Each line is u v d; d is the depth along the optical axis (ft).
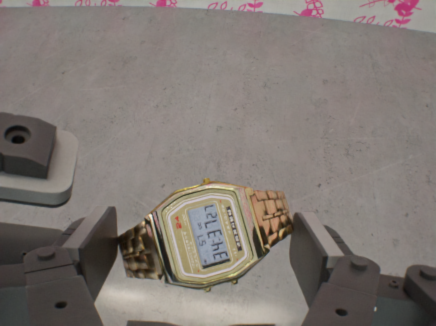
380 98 1.580
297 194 1.324
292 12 1.936
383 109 1.543
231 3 1.951
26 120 0.277
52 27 1.978
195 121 1.532
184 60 1.753
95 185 1.373
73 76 1.726
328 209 1.285
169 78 1.685
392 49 1.774
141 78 1.693
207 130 1.503
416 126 1.485
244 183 1.357
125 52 1.808
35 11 2.091
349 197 1.308
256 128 1.501
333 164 1.391
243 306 1.108
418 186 1.320
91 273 0.337
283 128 1.497
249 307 1.105
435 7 1.732
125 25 1.943
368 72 1.677
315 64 1.713
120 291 1.145
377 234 1.221
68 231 0.374
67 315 0.194
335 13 1.891
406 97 1.582
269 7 1.934
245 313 1.095
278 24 1.900
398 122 1.500
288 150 1.434
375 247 1.195
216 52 1.779
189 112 1.562
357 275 0.279
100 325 0.188
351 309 0.210
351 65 1.706
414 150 1.415
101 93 1.649
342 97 1.587
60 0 2.070
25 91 1.685
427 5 1.733
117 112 1.578
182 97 1.613
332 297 0.223
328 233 0.367
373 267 0.291
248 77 1.672
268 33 1.856
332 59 1.732
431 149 1.415
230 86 1.642
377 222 1.247
